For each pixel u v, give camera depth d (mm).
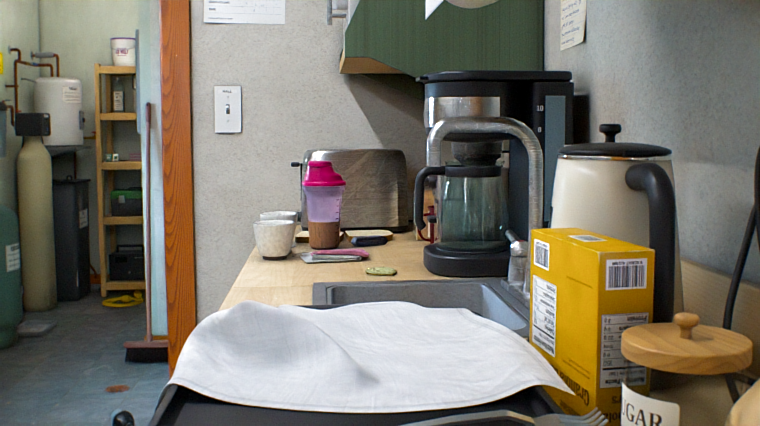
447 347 695
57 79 5596
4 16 5239
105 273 5783
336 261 1508
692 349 528
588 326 614
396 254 1606
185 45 2034
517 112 1371
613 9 1234
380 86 2110
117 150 6075
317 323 737
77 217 5617
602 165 765
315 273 1395
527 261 1213
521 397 567
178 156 2058
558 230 722
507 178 1542
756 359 791
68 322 5005
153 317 4287
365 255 1521
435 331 750
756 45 819
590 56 1347
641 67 1129
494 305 1192
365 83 2105
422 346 699
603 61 1284
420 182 1408
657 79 1074
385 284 1283
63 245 5595
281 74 2081
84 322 5009
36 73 5878
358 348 693
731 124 876
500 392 563
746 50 839
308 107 2096
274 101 2086
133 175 6104
